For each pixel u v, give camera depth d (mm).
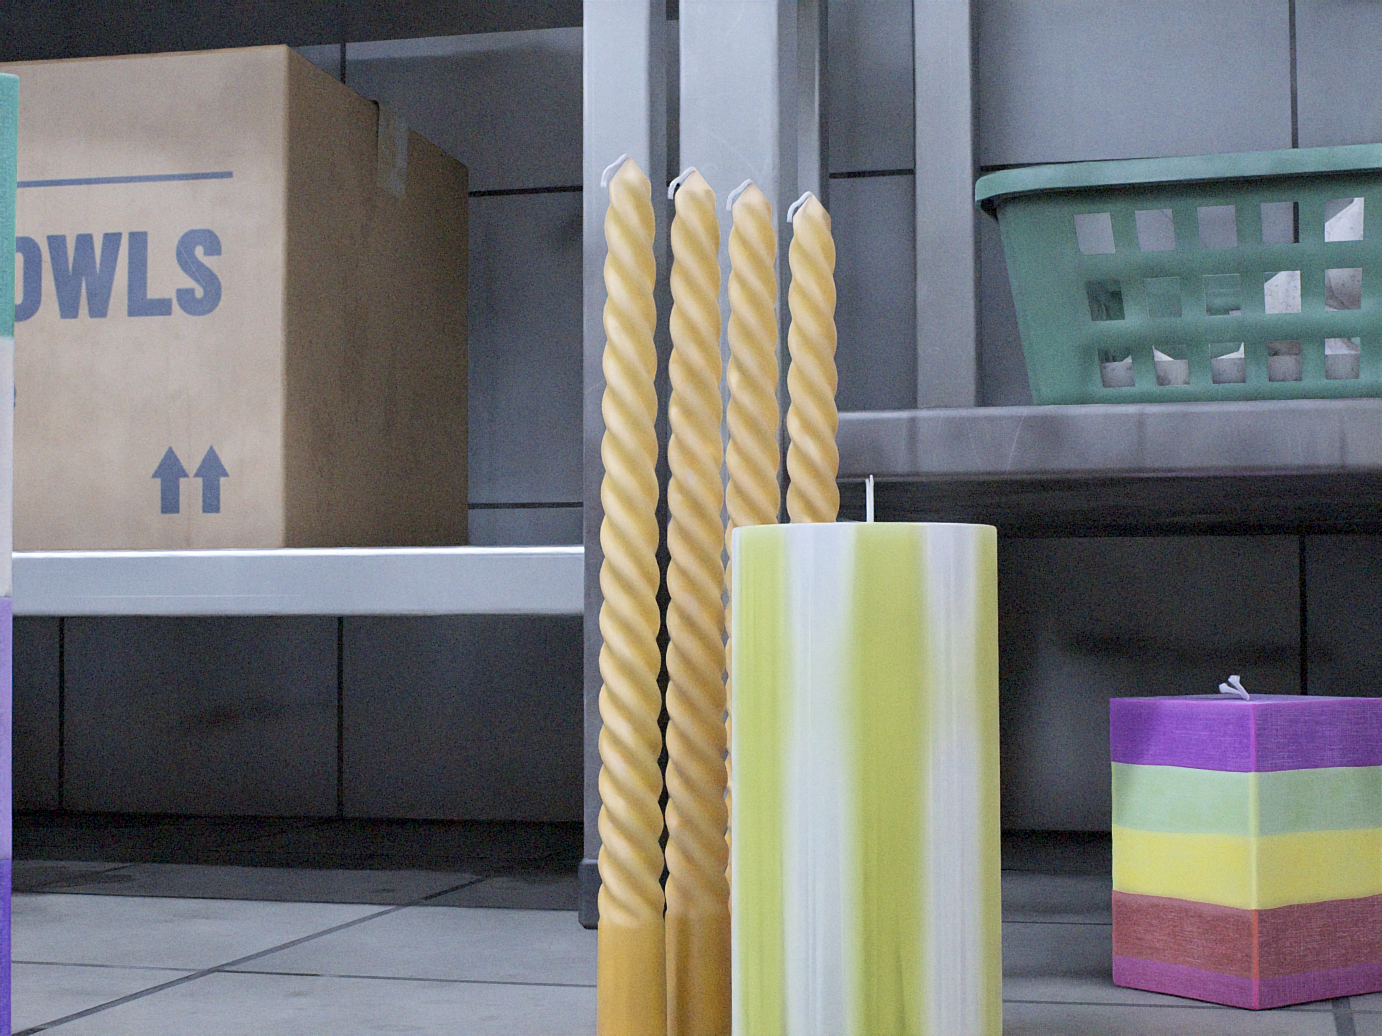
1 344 522
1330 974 760
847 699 585
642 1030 638
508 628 1443
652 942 641
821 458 706
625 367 648
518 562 963
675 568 668
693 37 795
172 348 1077
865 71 1402
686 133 795
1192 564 1343
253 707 1483
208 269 1075
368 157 1181
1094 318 1083
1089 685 1354
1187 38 1356
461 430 1342
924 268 1340
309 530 1092
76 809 1511
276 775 1477
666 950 663
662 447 967
